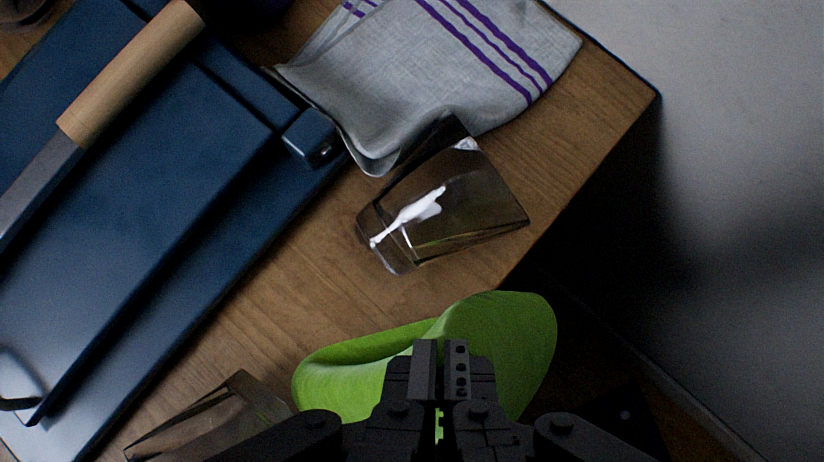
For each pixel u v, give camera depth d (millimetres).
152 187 386
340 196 433
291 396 407
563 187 431
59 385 370
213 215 411
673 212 588
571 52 443
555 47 445
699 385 982
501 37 449
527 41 448
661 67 425
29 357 372
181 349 414
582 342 1178
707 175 491
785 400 742
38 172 364
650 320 906
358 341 412
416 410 143
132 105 396
